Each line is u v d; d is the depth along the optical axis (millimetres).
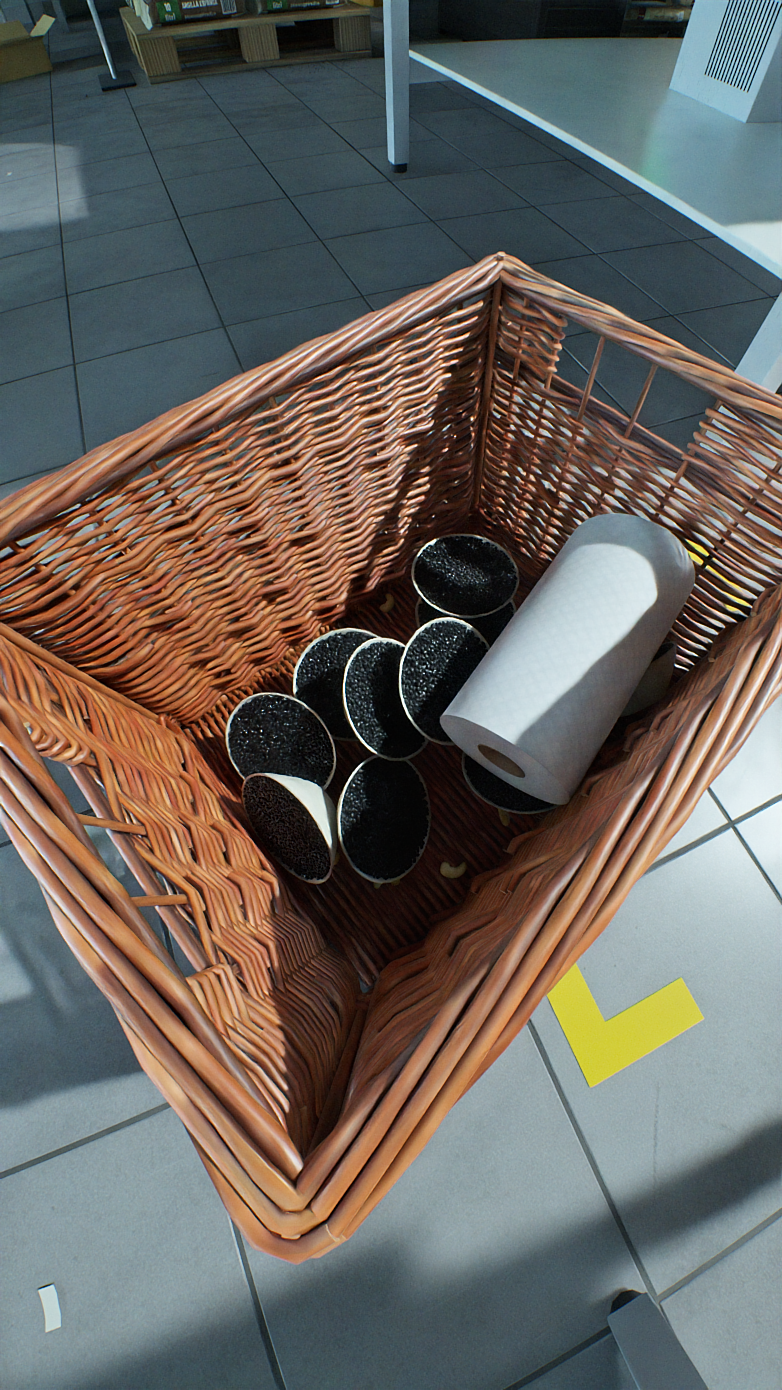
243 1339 317
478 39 1895
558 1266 341
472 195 1166
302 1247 123
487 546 518
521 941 162
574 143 745
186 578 365
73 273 975
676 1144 376
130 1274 331
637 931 448
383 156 1286
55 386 795
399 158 1197
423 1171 367
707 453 343
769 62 750
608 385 814
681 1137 378
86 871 170
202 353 837
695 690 311
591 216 1127
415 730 446
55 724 248
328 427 357
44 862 170
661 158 710
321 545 462
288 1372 309
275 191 1166
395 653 447
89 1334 313
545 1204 358
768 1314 325
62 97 1630
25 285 956
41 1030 401
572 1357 316
